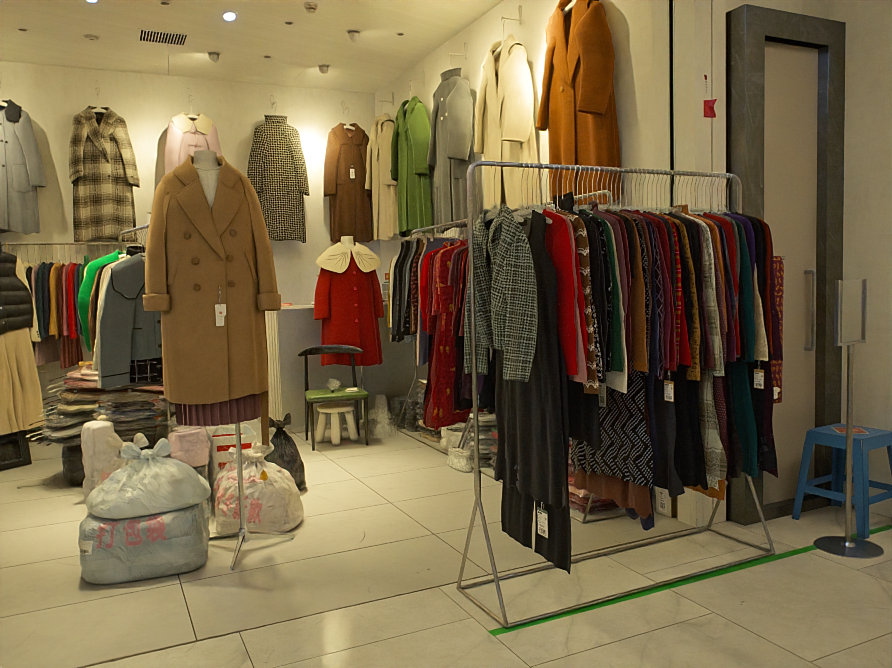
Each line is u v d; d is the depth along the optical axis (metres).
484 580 3.016
